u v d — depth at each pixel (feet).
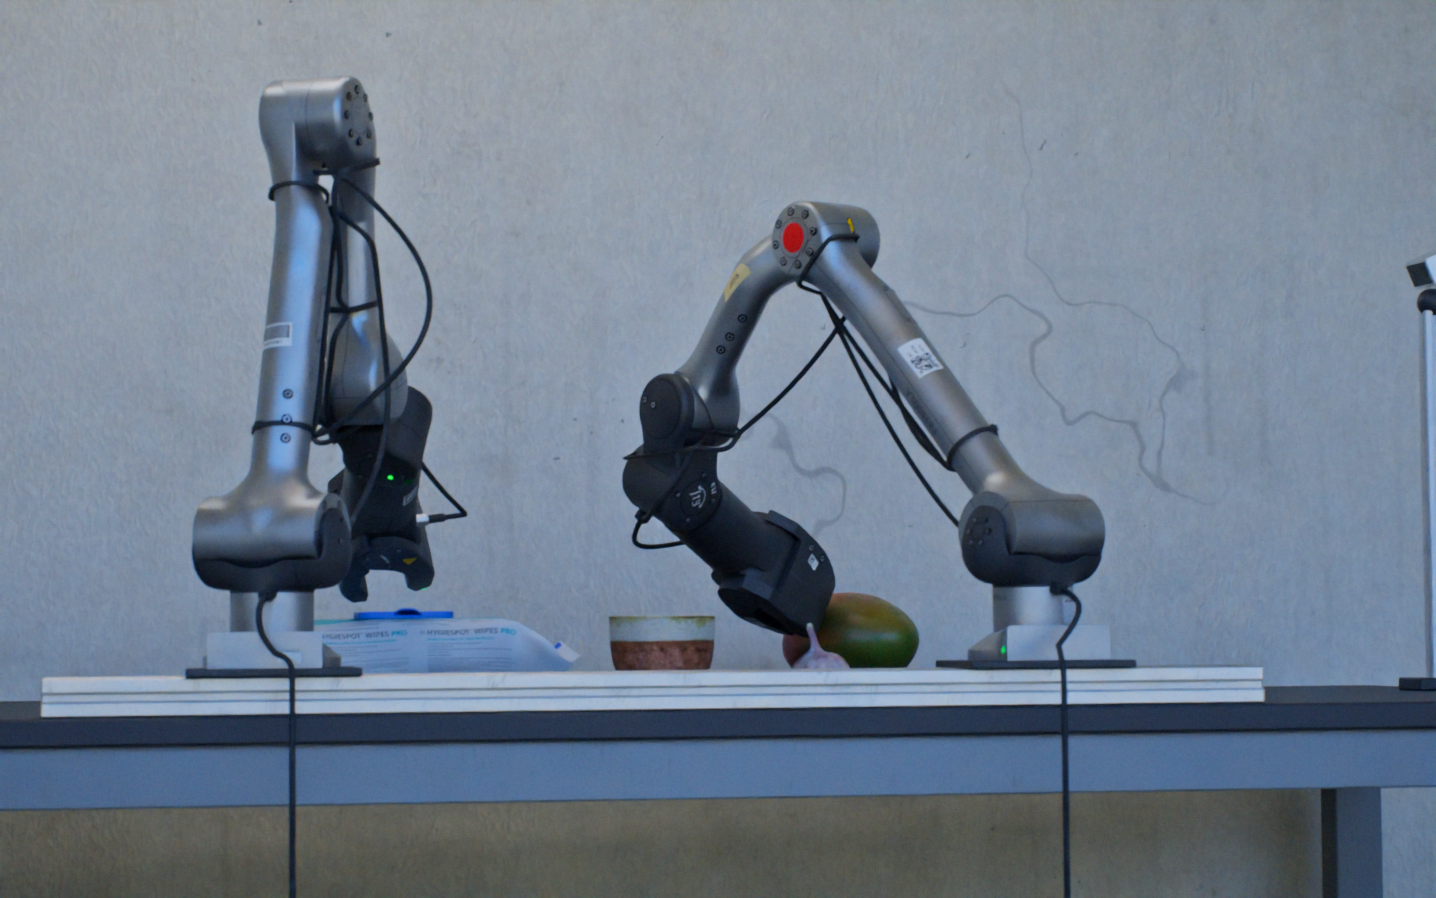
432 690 8.814
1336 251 12.038
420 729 8.747
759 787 8.904
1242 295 11.981
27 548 11.344
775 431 11.720
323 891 11.411
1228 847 11.853
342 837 11.431
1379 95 12.095
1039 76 11.926
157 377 11.438
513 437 11.592
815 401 11.745
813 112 11.806
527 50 11.680
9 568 11.332
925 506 11.777
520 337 11.617
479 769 8.796
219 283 11.486
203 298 11.475
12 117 11.423
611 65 11.717
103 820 11.325
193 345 11.461
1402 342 12.052
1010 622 9.156
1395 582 11.995
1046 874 11.758
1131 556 11.868
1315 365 12.002
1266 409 11.968
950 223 11.850
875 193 11.819
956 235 11.850
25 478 11.357
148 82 11.493
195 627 11.405
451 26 11.648
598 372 11.647
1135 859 11.804
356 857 11.433
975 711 8.971
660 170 11.719
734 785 8.895
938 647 11.753
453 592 11.532
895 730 8.935
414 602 11.512
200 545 8.891
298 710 8.741
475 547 11.552
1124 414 11.895
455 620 10.096
